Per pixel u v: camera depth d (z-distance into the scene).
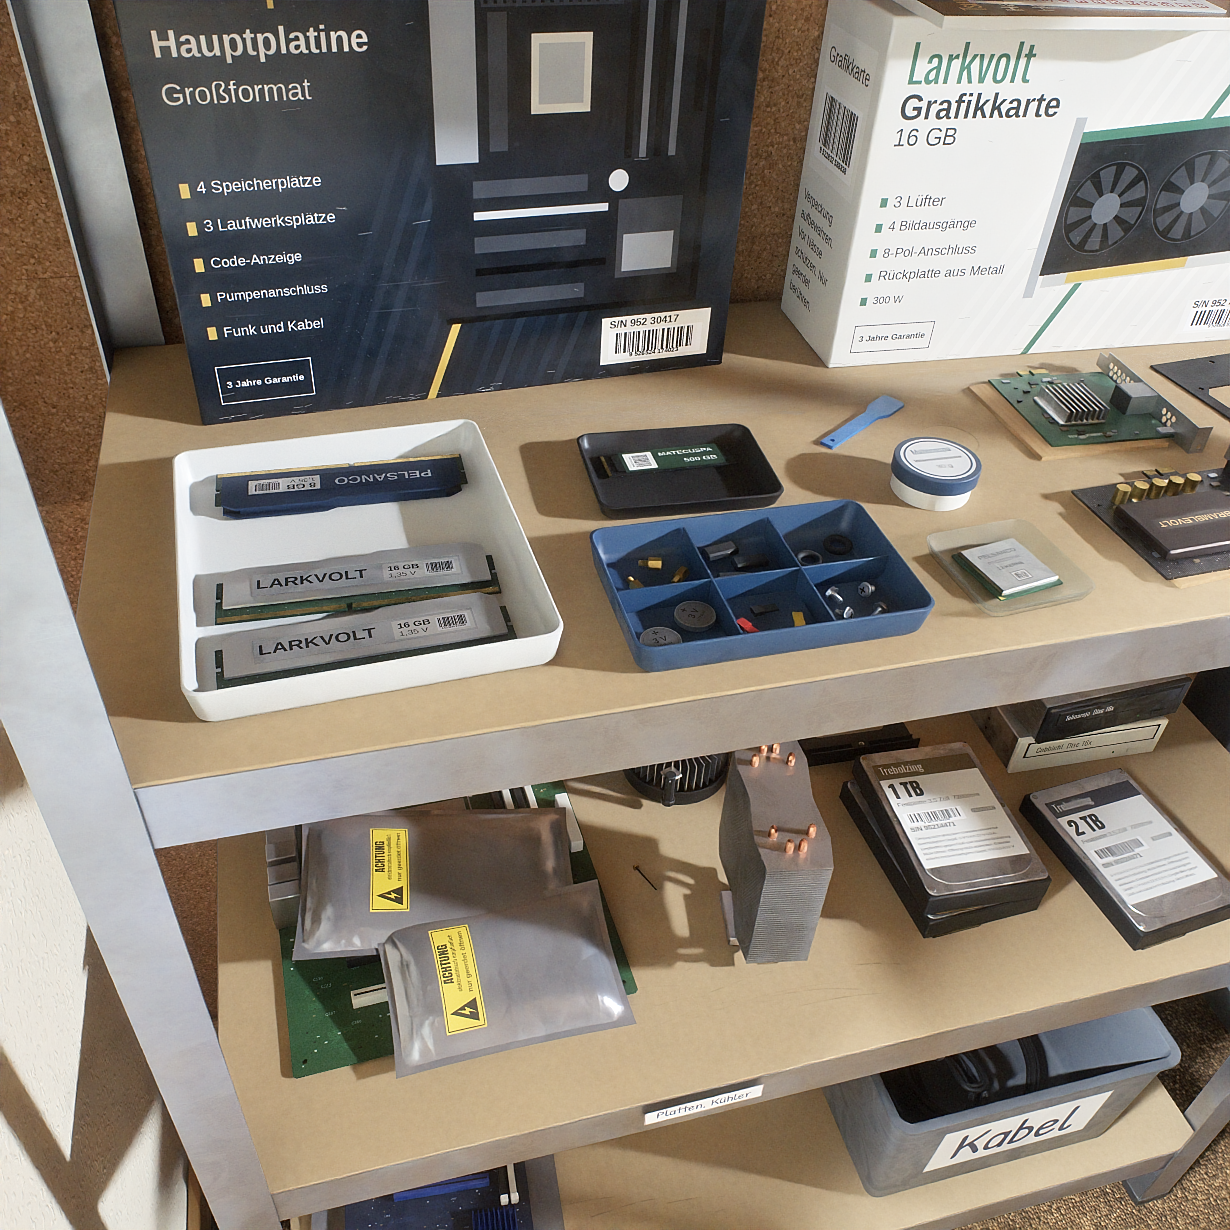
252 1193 0.678
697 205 0.672
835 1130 1.123
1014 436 0.695
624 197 0.654
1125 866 0.886
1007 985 0.828
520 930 0.803
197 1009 0.547
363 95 0.574
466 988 0.772
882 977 0.828
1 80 0.639
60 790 0.435
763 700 0.515
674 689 0.505
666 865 0.898
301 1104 0.735
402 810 0.883
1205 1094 1.118
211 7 0.529
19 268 0.706
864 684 0.527
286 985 0.797
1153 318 0.788
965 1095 1.154
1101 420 0.702
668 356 0.732
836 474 0.651
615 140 0.631
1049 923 0.872
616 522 0.604
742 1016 0.799
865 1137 1.046
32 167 0.672
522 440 0.664
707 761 0.931
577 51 0.594
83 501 0.818
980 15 0.595
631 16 0.592
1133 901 0.860
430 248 0.636
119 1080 0.905
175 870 1.092
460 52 0.576
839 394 0.726
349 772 0.475
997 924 0.869
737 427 0.668
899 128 0.657
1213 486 0.651
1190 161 0.714
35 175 0.675
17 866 0.722
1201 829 0.953
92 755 0.428
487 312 0.672
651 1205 1.059
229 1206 0.681
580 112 0.615
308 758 0.465
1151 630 0.559
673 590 0.541
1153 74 0.671
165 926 0.502
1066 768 1.000
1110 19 0.609
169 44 0.533
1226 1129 1.266
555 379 0.716
